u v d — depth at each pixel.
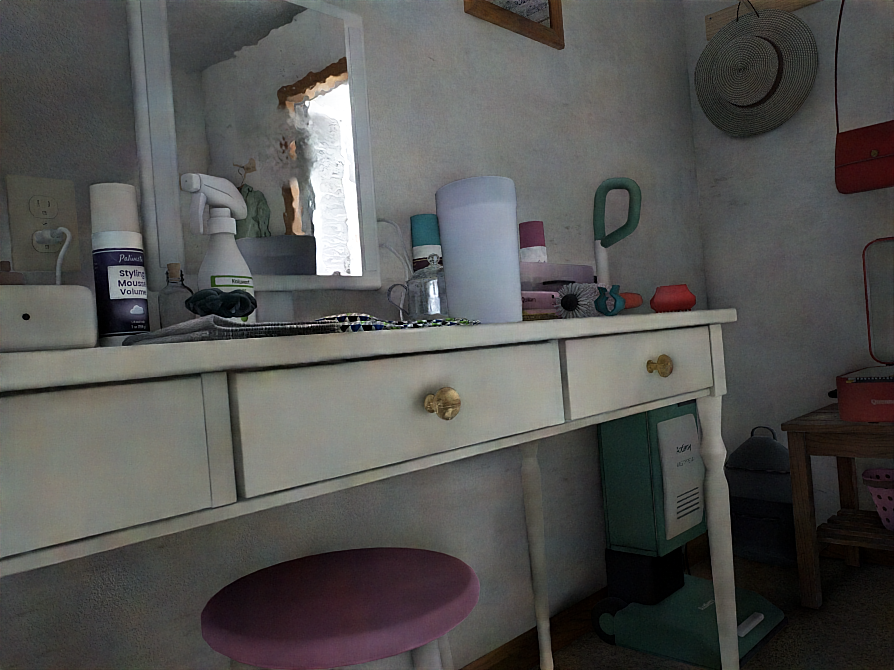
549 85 1.801
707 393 1.242
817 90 2.112
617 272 1.982
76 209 0.981
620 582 1.706
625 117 2.063
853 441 1.710
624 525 1.661
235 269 0.846
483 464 1.542
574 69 1.887
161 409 0.548
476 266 0.900
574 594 1.751
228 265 0.839
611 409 1.004
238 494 0.603
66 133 0.977
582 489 1.801
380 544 1.327
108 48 1.024
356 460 0.679
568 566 1.740
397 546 1.356
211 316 0.590
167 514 0.547
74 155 0.983
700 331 1.218
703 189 2.364
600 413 1.009
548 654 1.550
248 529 1.137
